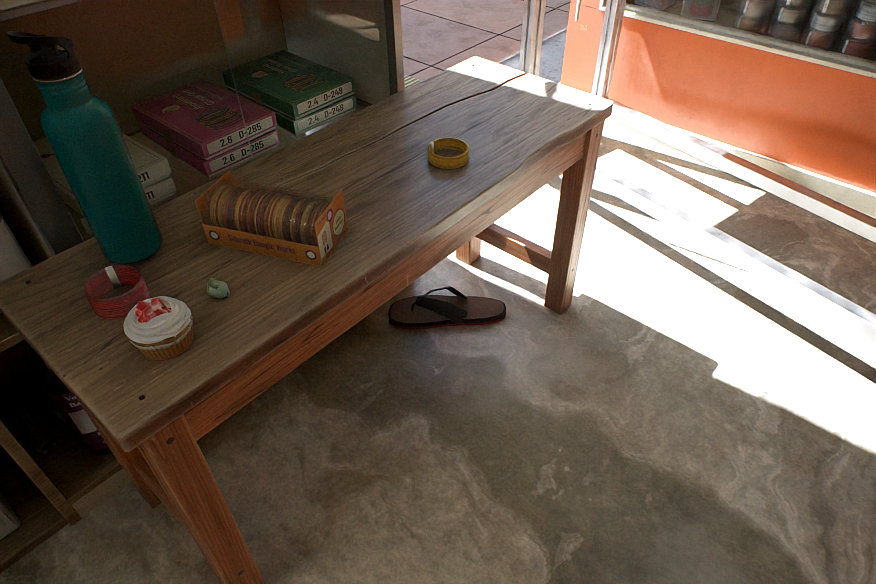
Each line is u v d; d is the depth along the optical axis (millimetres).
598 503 1073
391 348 1344
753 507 1067
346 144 1003
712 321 1401
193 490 712
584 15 1927
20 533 1017
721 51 1713
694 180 1839
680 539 1025
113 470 1064
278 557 1006
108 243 749
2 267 816
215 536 784
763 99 1705
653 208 1513
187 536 1033
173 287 747
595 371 1294
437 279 1512
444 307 1359
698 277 1514
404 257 818
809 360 1314
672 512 1061
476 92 1145
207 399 674
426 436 1177
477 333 1377
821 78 1586
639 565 994
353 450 1154
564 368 1300
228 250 800
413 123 1056
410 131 1035
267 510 1066
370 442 1167
